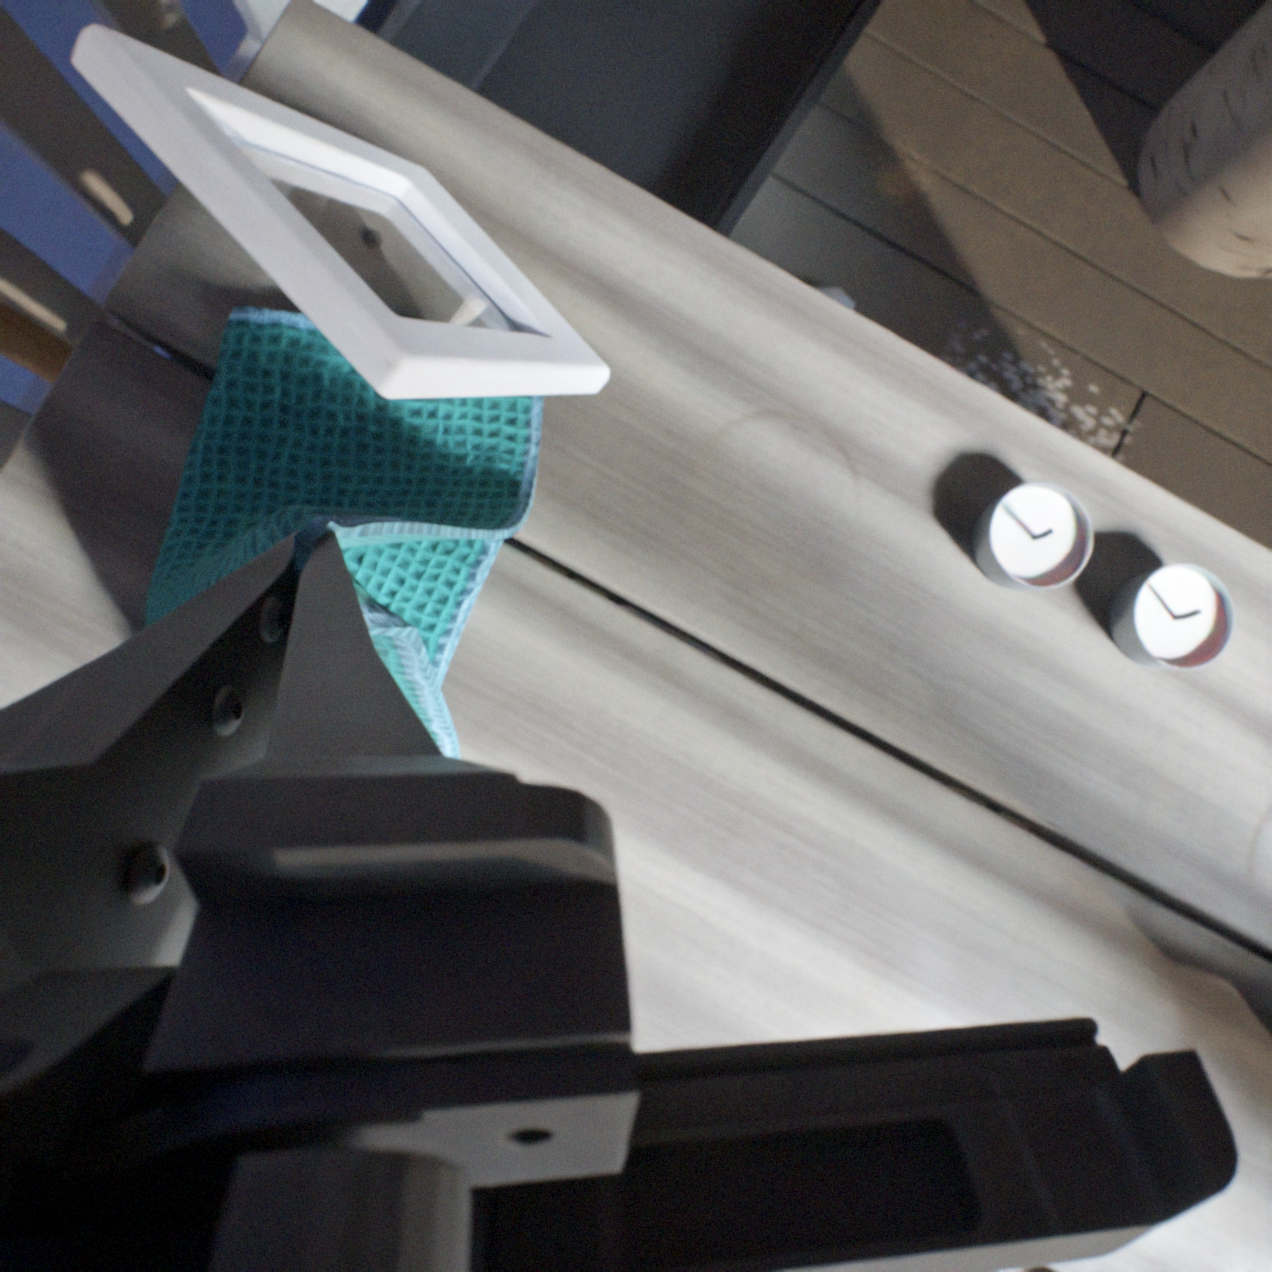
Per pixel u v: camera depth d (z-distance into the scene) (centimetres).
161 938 8.7
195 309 28.0
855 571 29.4
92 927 7.5
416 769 6.0
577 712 28.4
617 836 28.3
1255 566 30.5
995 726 29.5
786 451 29.4
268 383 27.2
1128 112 110.1
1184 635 29.0
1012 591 29.8
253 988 5.0
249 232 17.0
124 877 7.9
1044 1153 6.6
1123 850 29.6
